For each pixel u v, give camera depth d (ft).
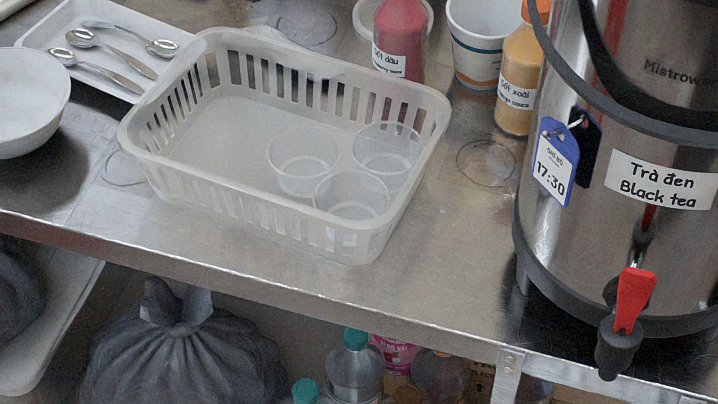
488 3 4.209
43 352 5.137
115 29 4.345
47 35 4.352
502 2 4.188
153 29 4.353
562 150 2.896
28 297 4.999
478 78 4.165
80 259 5.512
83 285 5.400
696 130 2.616
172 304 4.865
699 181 2.783
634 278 2.798
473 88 4.225
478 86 4.206
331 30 4.441
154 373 4.905
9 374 5.055
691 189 2.807
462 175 3.928
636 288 2.823
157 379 4.907
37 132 3.794
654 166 2.782
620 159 2.822
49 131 3.868
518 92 3.897
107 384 5.001
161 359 4.898
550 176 2.996
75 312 5.309
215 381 4.947
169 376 4.904
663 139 2.682
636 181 2.842
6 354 5.137
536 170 3.046
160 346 4.904
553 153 2.937
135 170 3.926
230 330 5.040
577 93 2.733
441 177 3.921
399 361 5.476
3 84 4.091
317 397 4.572
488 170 3.946
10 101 4.100
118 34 4.393
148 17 4.361
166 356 4.898
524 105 3.933
